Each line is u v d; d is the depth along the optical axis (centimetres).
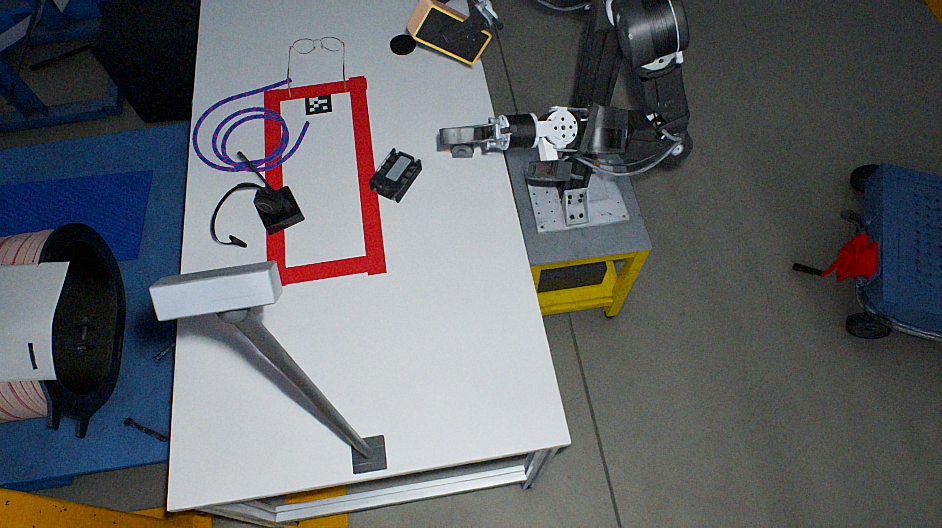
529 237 155.5
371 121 144.7
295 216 129.6
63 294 178.5
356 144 141.5
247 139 142.8
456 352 117.6
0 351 138.3
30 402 144.4
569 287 183.2
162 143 213.9
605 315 195.3
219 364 117.1
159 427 167.2
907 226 189.1
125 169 208.9
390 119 144.9
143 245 194.6
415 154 139.9
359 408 112.8
